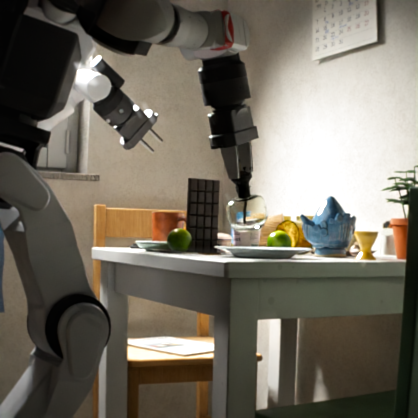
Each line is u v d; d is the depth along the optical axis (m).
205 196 1.822
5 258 2.360
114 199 2.526
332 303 1.478
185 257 1.484
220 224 2.699
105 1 1.184
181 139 2.637
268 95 2.447
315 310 1.460
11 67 1.432
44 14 1.447
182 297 1.581
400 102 1.866
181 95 2.639
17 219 1.600
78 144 2.585
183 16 1.207
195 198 1.803
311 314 1.456
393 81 1.891
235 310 1.359
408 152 1.835
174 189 2.623
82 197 2.476
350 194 2.043
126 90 2.548
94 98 1.893
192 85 2.658
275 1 2.423
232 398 1.355
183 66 2.643
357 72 2.028
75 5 1.389
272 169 2.411
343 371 2.035
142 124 2.016
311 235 1.679
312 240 1.682
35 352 1.646
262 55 2.489
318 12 2.174
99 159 2.504
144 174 2.574
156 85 2.597
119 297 1.959
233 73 1.366
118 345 1.955
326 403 1.508
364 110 1.997
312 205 2.204
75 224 2.465
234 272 1.337
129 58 2.554
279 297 1.424
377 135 1.946
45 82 1.472
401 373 1.117
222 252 1.871
